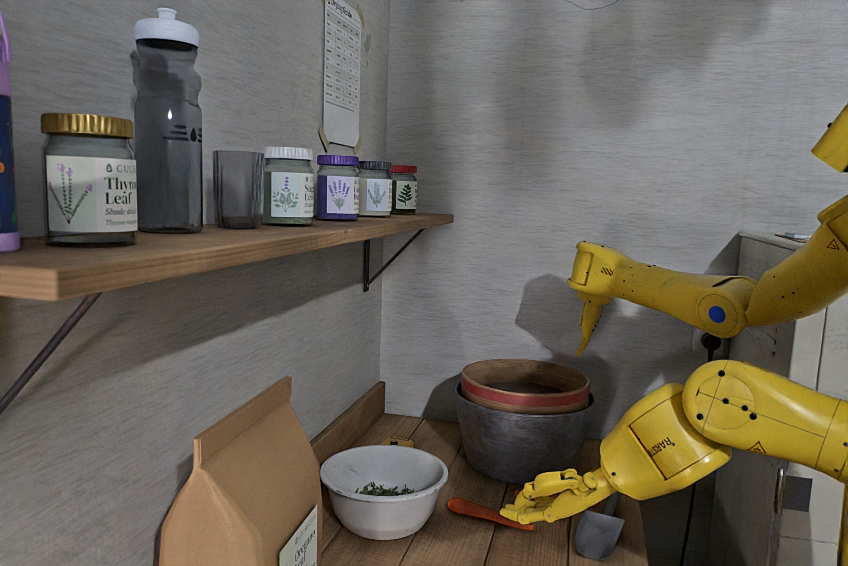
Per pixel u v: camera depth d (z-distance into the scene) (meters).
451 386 1.799
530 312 1.719
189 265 0.582
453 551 1.144
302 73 1.235
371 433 1.677
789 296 0.999
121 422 0.812
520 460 1.395
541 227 1.684
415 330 1.803
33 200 0.661
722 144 1.556
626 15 1.570
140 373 0.841
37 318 0.676
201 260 0.599
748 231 1.522
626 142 1.607
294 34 1.192
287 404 0.961
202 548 0.755
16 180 0.640
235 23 0.999
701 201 1.583
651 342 1.654
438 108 1.709
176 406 0.922
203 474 0.735
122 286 0.500
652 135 1.591
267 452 0.857
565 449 1.404
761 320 1.058
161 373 0.883
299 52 1.216
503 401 1.383
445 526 1.227
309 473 0.915
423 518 1.180
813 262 0.957
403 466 1.332
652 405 0.701
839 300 1.085
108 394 0.786
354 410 1.584
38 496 0.694
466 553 1.139
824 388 1.108
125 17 0.769
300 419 1.339
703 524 1.682
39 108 0.660
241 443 0.817
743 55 1.520
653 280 1.210
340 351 1.534
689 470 0.674
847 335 1.089
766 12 1.498
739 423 0.645
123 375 0.810
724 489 1.532
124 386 0.813
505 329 1.741
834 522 1.095
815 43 1.482
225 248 0.638
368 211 1.336
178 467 0.937
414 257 1.777
